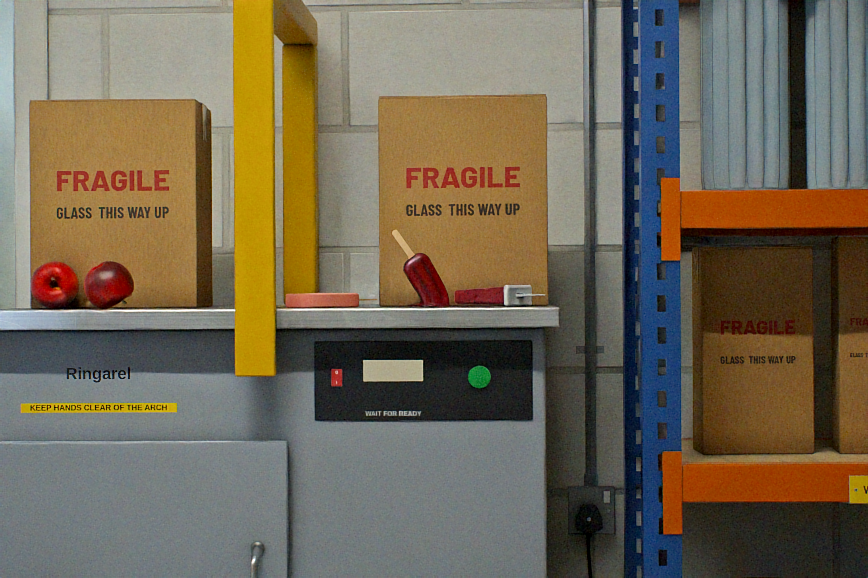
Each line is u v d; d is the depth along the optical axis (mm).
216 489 2535
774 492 2635
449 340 2538
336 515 2547
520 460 2534
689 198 2641
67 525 2545
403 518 2542
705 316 2789
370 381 2541
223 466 2534
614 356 3105
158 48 3143
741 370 2790
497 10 3114
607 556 3106
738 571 3095
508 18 3114
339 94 3128
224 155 3141
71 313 2514
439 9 3122
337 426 2546
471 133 2665
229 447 2534
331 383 2536
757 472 2636
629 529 3098
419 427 2541
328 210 3129
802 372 2790
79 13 3153
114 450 2542
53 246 2693
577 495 3074
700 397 2806
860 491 2628
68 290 2633
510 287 2536
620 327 3104
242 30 2482
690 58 3098
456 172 2667
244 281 2482
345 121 3130
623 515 3105
